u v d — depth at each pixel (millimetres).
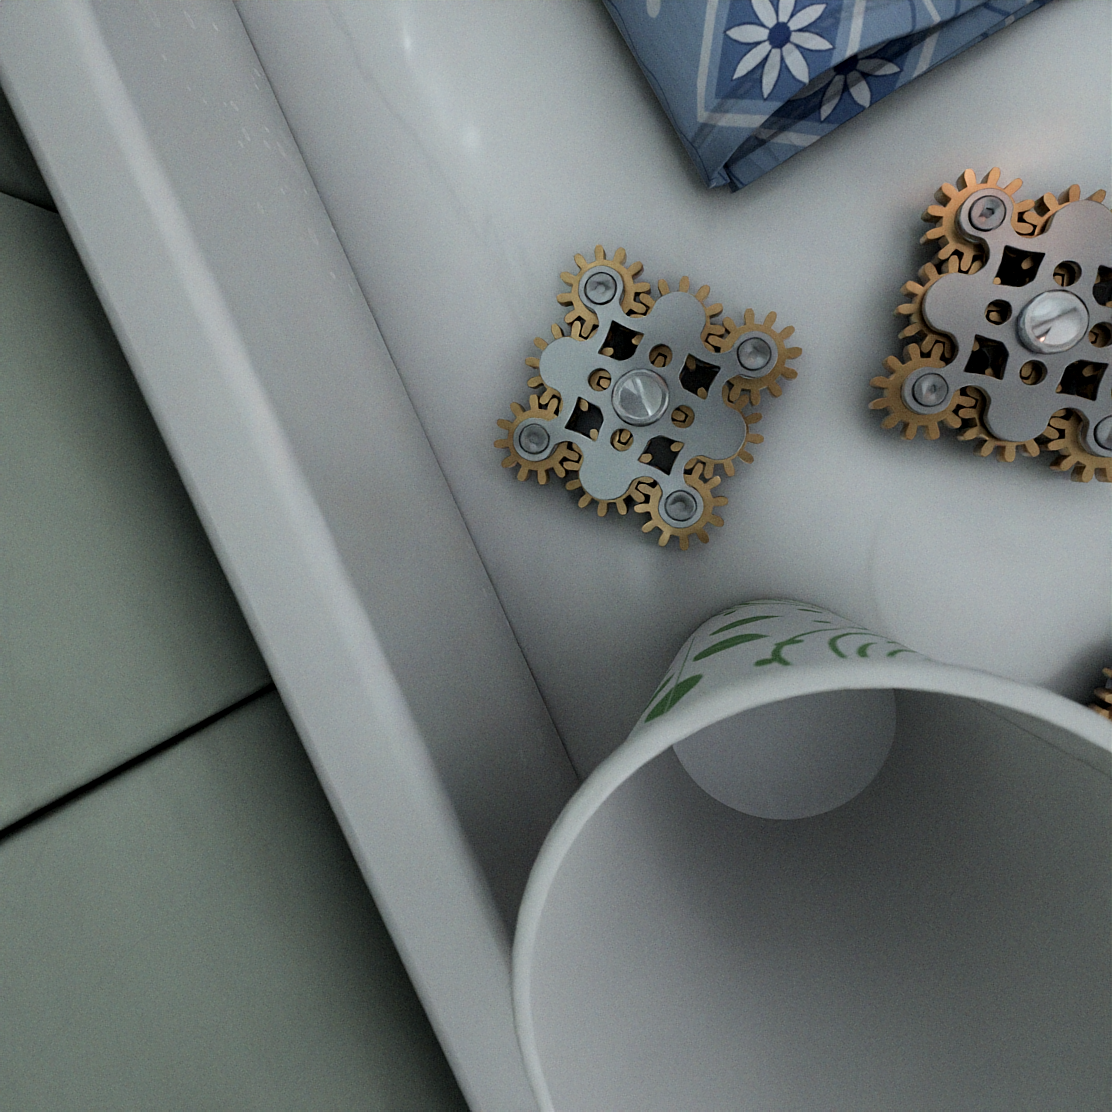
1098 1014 102
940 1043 118
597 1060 101
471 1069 130
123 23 130
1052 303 154
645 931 130
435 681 141
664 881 146
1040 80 165
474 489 196
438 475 190
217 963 108
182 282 122
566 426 177
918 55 161
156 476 137
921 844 153
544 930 91
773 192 177
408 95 188
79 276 139
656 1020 117
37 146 124
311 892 132
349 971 133
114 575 118
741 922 150
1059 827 113
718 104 155
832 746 182
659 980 124
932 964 131
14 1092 79
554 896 93
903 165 172
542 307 188
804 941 147
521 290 189
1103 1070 98
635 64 178
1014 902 124
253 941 116
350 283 186
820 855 170
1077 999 106
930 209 161
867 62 163
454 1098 146
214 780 121
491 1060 129
